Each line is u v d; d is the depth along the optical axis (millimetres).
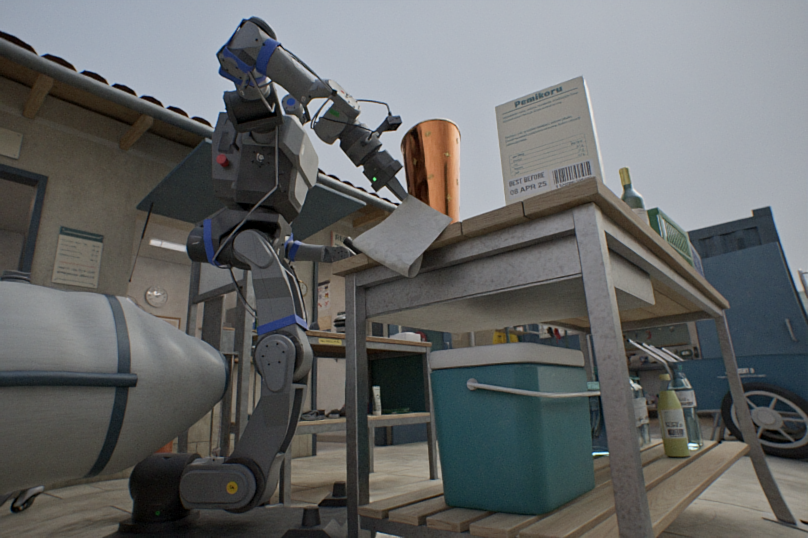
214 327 2398
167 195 3529
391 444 5231
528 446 942
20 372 768
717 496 2081
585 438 1137
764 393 3356
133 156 3789
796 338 5005
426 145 1178
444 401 1077
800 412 3243
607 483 1219
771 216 5560
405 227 1118
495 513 988
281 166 1419
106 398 867
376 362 3442
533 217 901
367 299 1235
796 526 1775
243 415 2035
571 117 946
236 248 1379
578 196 825
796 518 1896
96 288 3366
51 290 954
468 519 917
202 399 1081
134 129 3515
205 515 1351
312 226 4295
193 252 1438
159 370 967
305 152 1486
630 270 1084
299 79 1081
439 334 8524
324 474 3265
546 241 922
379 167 1126
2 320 807
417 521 957
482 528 857
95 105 3525
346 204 3969
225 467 1205
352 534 1067
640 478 715
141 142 3865
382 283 1208
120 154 3711
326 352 3181
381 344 2791
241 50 1035
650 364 7703
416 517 959
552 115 969
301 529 1022
